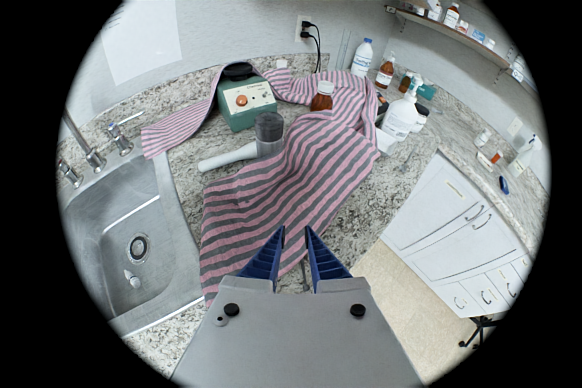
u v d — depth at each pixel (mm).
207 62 420
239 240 211
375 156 314
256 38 466
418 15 527
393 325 756
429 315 772
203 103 450
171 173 281
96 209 245
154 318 121
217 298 52
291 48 581
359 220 275
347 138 296
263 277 91
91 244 215
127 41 203
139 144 305
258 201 258
